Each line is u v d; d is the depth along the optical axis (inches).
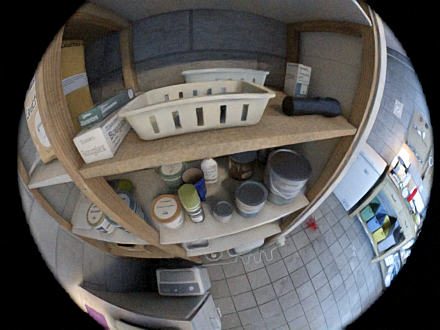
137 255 20.01
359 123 7.99
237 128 6.74
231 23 11.36
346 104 10.03
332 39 7.39
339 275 22.83
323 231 43.10
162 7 6.24
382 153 33.59
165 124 5.40
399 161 17.49
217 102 5.29
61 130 2.64
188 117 5.49
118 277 15.90
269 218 16.09
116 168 4.90
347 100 9.70
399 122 17.68
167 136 6.00
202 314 11.20
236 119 6.25
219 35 12.43
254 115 6.31
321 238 40.68
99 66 9.18
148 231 11.41
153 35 9.98
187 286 19.27
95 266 10.75
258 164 24.47
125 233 12.93
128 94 6.49
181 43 12.09
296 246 40.63
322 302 15.47
